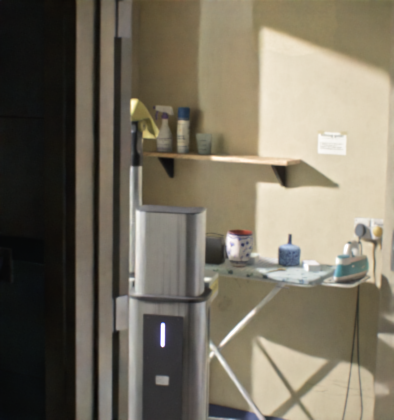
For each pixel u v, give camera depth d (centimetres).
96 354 239.0
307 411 429.6
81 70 224.1
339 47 402.5
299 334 427.4
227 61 430.6
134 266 356.2
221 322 447.6
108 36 232.4
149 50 451.1
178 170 450.3
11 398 244.2
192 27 437.8
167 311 333.3
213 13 431.4
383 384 386.3
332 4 401.7
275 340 434.0
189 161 446.7
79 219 228.6
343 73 402.9
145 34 451.2
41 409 239.4
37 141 230.2
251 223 433.6
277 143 422.5
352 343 414.7
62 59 223.0
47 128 227.5
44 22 224.5
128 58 241.1
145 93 454.9
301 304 425.3
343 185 408.7
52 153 227.6
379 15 391.8
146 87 454.3
